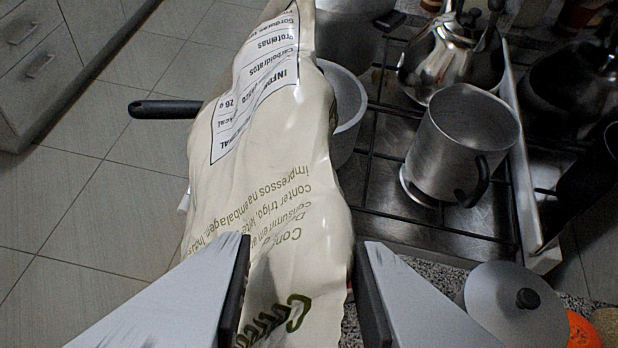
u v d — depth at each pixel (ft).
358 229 2.084
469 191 2.024
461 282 1.755
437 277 1.759
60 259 4.647
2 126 5.069
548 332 1.105
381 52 3.074
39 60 5.198
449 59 2.336
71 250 4.726
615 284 1.885
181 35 7.504
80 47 5.908
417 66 2.453
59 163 5.472
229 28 7.786
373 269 0.286
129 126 5.999
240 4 8.348
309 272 0.294
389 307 0.244
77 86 6.336
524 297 1.090
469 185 1.977
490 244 2.101
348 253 0.305
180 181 5.469
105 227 4.947
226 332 0.223
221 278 0.257
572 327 1.401
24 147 5.539
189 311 0.224
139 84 6.580
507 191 2.334
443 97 2.061
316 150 0.414
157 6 8.022
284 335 0.291
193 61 7.072
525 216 2.021
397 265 0.292
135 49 7.126
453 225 2.154
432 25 2.432
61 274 4.541
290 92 0.451
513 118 1.947
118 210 5.108
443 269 1.786
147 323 0.212
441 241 2.085
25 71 5.015
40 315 4.254
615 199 2.006
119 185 5.341
